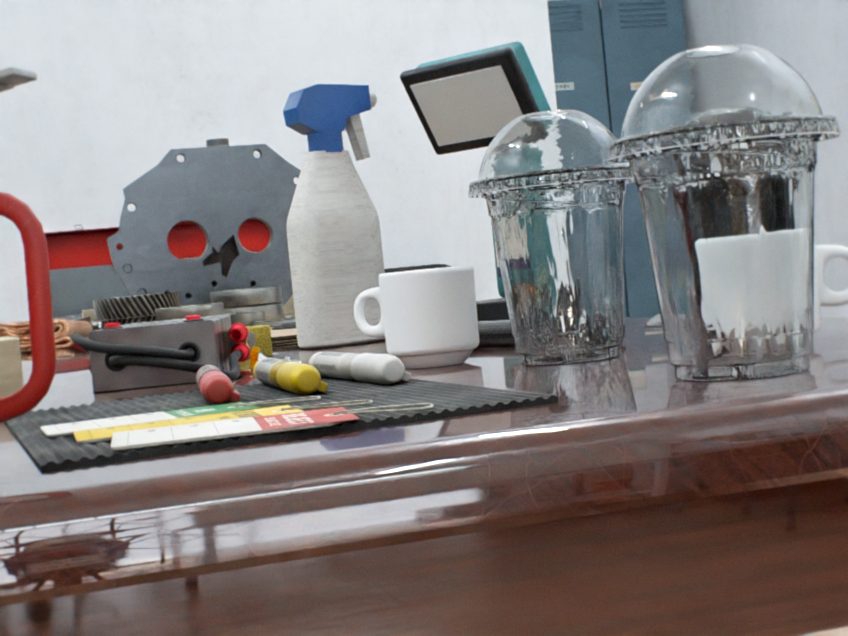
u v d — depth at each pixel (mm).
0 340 837
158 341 953
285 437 542
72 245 2772
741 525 617
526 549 588
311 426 542
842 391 538
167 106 3671
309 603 562
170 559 458
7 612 529
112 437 558
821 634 2853
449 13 3892
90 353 949
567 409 551
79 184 3607
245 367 1097
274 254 2321
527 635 588
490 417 549
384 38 3838
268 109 3747
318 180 1298
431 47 3877
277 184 2321
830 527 630
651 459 507
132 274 2263
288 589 559
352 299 1302
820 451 527
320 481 473
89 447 550
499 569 585
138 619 543
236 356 1001
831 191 4735
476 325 887
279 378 738
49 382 486
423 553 575
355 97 1330
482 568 583
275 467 474
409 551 574
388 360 718
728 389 569
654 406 532
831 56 4658
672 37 5496
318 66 3786
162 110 3667
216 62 3707
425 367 878
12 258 3560
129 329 951
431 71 1328
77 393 971
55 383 1136
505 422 526
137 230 2265
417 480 482
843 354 684
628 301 5443
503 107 1303
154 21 3661
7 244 3557
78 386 1059
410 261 3860
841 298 734
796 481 527
